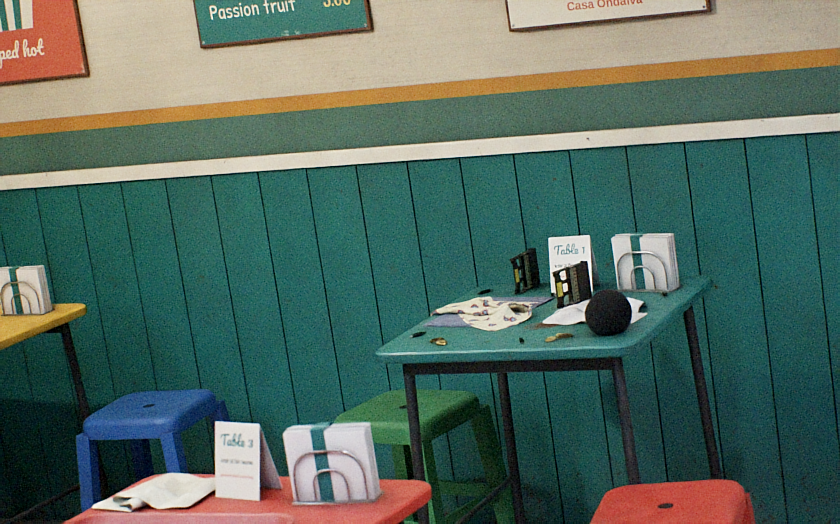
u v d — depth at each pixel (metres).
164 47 5.392
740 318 4.829
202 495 3.469
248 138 5.342
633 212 4.889
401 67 5.087
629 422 4.185
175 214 5.493
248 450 3.436
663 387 4.964
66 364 5.794
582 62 4.864
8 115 5.684
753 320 4.815
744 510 3.954
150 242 5.554
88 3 5.468
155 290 5.586
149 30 5.401
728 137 4.723
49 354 5.812
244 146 5.353
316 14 5.145
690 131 4.762
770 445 4.874
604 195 4.910
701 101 4.751
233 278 5.459
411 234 5.178
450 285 5.163
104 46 5.479
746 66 4.681
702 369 4.624
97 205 5.605
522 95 4.955
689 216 4.824
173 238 5.516
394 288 5.240
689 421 4.955
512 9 4.899
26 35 5.573
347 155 5.197
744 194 4.748
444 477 5.312
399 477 5.151
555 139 4.924
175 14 5.351
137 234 5.567
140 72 5.447
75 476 5.881
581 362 4.201
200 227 5.467
